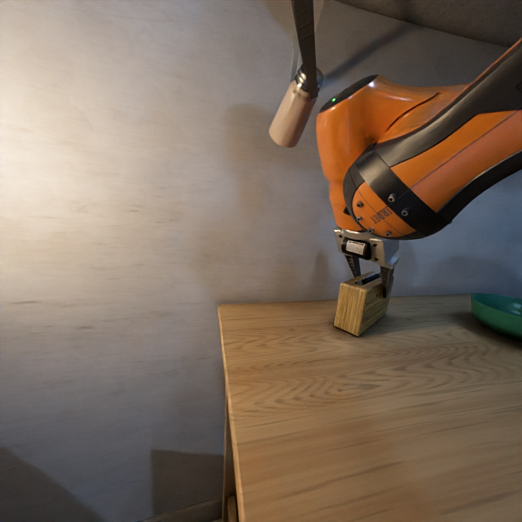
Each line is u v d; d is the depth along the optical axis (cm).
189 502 69.7
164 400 58.2
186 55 40.5
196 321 54.5
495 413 28.2
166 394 57.9
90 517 62.2
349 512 18.0
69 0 35.8
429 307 58.8
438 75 52.5
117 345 51.4
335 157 28.5
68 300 46.5
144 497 64.9
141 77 39.8
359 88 24.0
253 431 23.4
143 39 38.7
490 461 22.8
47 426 52.7
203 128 44.0
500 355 40.1
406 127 19.9
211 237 50.0
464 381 33.0
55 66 37.2
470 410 28.2
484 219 67.6
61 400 51.8
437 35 50.1
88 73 38.2
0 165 38.7
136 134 41.7
